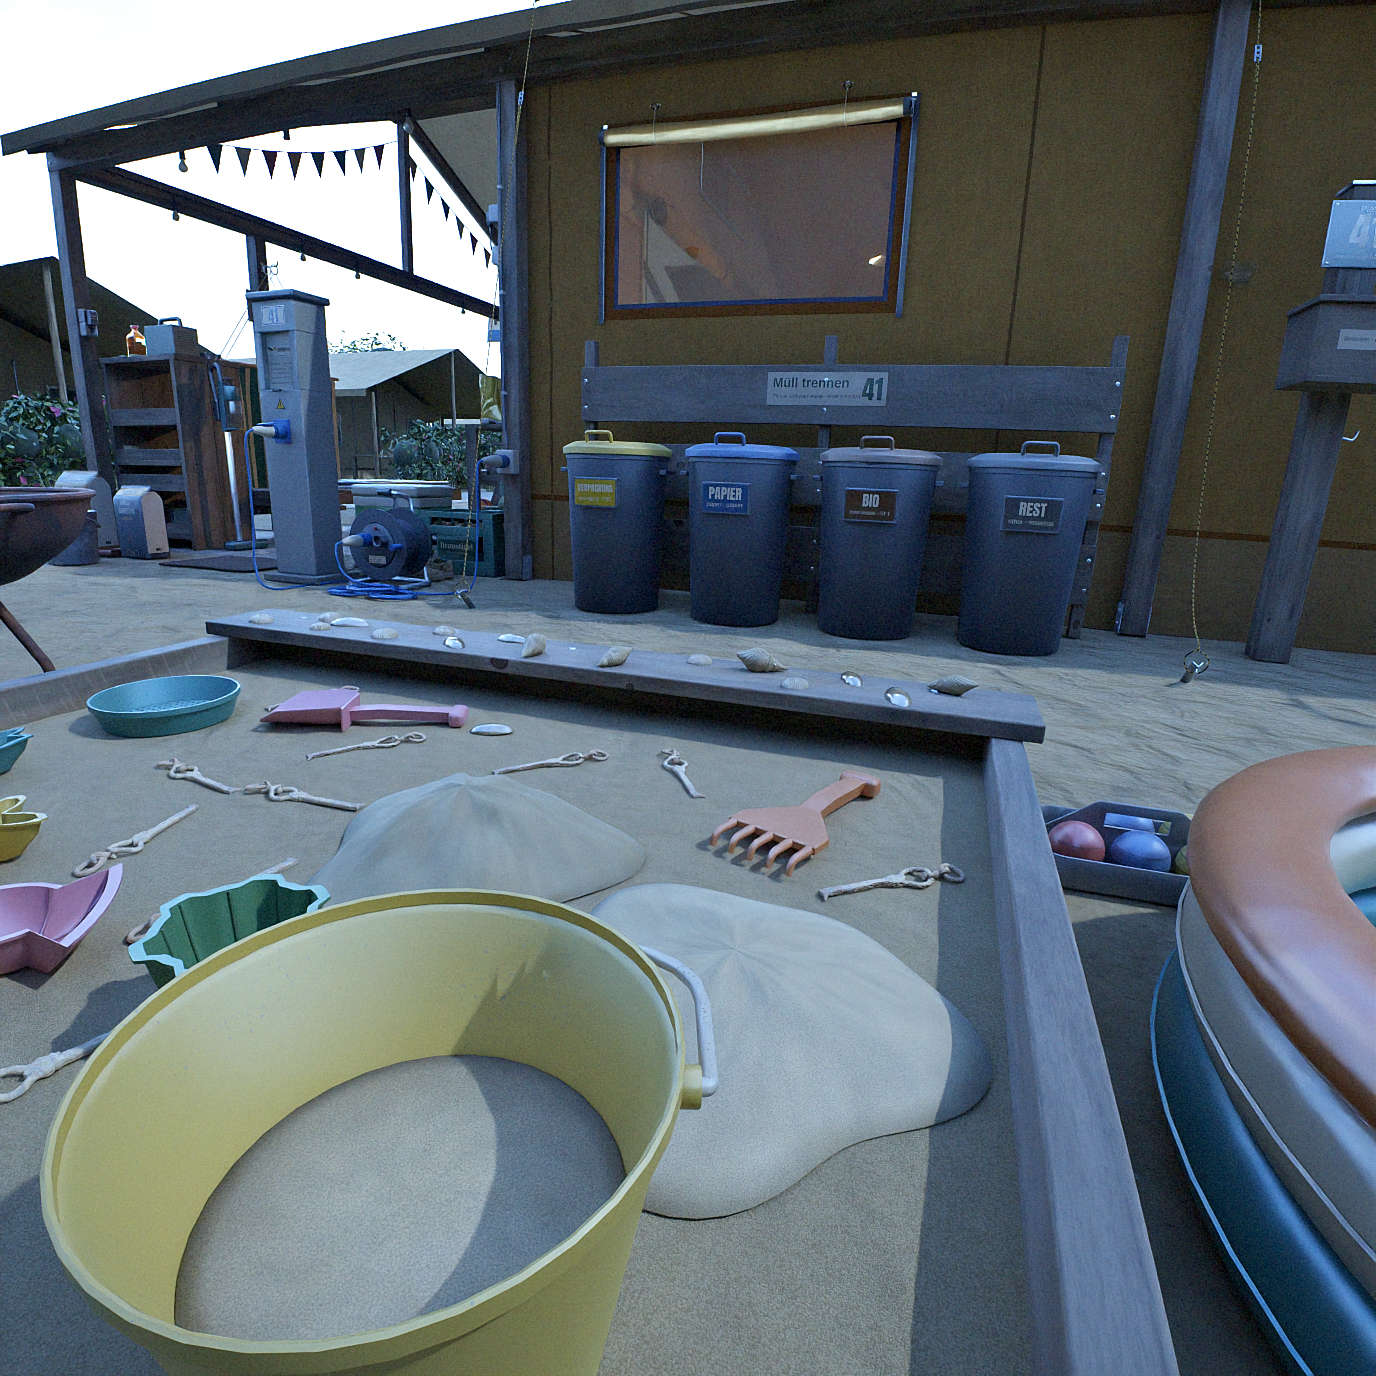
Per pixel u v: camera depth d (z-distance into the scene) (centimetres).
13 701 87.7
